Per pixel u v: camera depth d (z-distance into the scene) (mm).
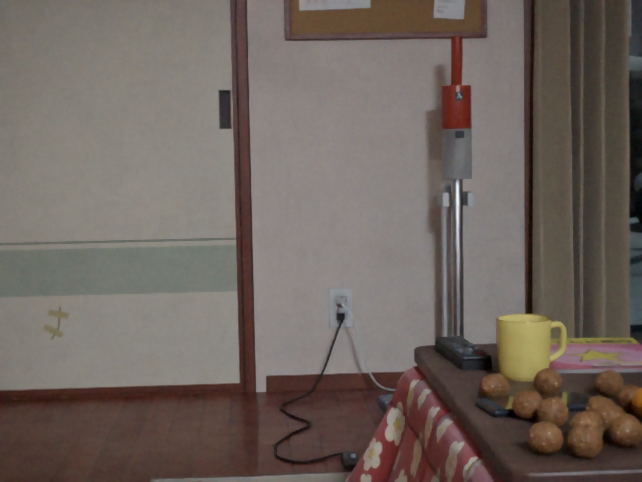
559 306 3409
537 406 1470
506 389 1590
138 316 3474
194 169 3447
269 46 3419
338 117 3448
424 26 3431
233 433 3007
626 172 3381
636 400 1448
